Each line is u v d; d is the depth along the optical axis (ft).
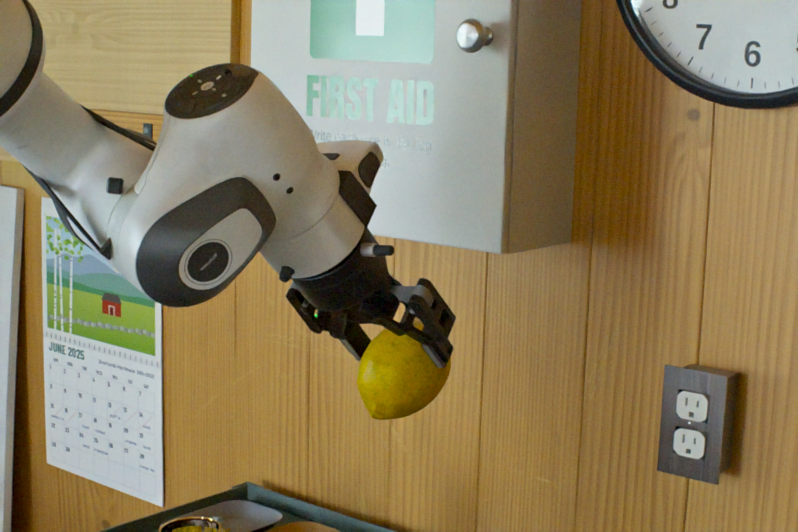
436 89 4.540
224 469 6.095
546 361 4.911
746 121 4.298
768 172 4.272
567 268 4.805
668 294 4.560
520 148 4.456
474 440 5.166
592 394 4.803
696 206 4.452
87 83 6.288
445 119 4.532
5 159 6.787
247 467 5.995
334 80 4.820
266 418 5.877
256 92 3.142
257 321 5.836
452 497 5.270
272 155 3.196
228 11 5.635
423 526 5.383
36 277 6.835
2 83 2.677
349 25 4.744
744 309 4.386
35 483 7.083
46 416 6.894
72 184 3.344
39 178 3.312
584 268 4.760
